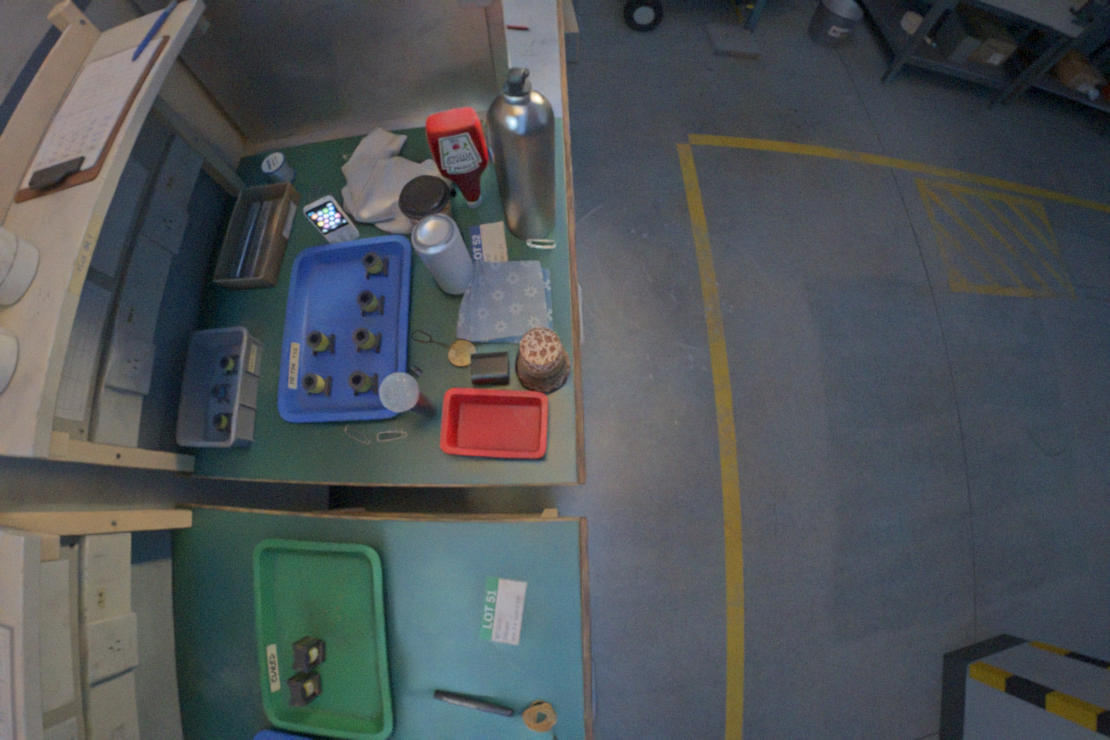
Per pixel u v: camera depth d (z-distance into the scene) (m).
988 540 1.299
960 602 1.250
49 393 0.275
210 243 0.758
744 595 1.292
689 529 1.345
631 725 1.198
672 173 1.646
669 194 1.622
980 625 1.223
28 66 0.334
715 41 1.796
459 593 0.615
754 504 1.359
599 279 1.538
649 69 1.793
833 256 1.566
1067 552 1.266
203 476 0.653
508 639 0.598
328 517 0.641
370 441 0.665
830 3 1.767
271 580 0.605
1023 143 1.776
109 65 0.360
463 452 0.608
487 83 0.746
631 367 1.466
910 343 1.483
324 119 0.784
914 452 1.386
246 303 0.724
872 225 1.604
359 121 0.806
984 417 1.411
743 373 1.459
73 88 0.355
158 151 0.553
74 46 0.356
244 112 0.721
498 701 0.576
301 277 0.712
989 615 1.230
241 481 0.855
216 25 0.523
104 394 0.477
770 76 1.800
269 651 0.568
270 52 0.601
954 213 1.634
